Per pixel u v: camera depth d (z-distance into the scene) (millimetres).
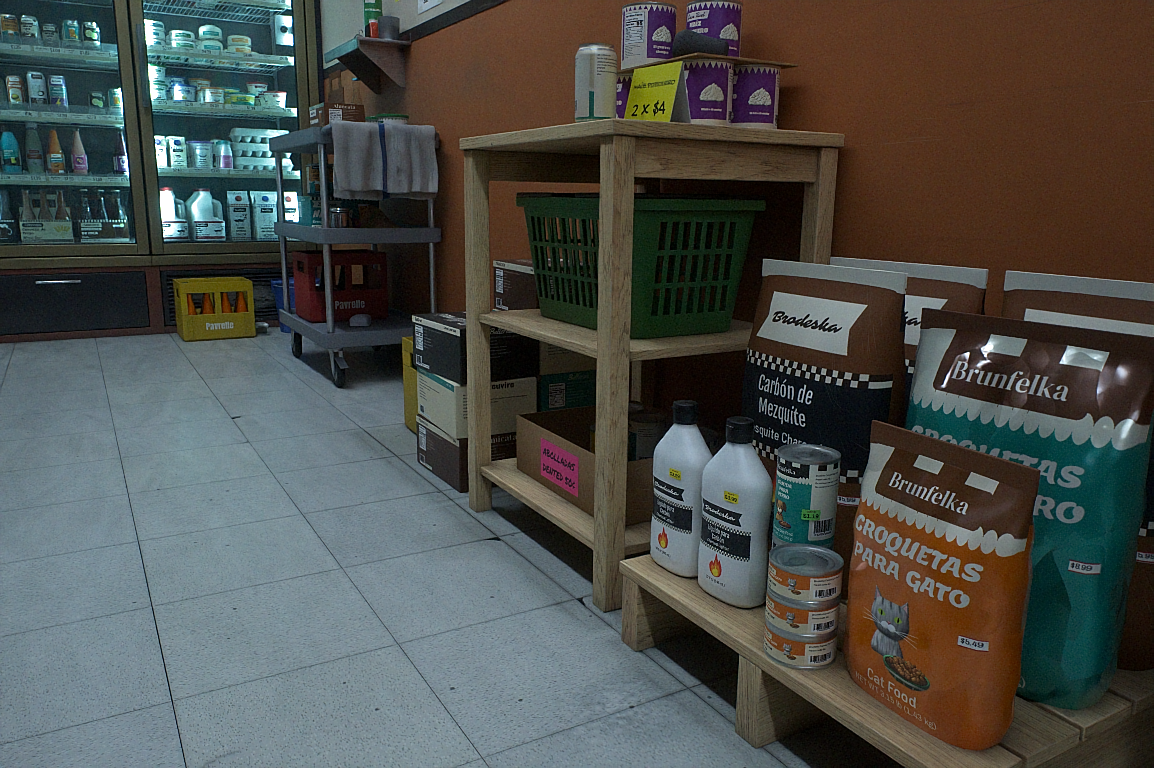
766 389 1214
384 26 3126
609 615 1371
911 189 1350
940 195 1306
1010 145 1202
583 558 1587
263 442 2301
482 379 1756
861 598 929
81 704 1114
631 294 1411
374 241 2912
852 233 1460
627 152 1238
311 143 2798
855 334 1101
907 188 1356
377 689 1157
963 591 814
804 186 1469
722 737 1063
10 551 1584
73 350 3597
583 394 2056
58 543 1623
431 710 1111
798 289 1215
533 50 2359
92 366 3272
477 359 1742
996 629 807
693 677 1196
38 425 2438
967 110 1254
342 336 2918
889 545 883
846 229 1470
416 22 3083
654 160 1276
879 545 897
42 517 1751
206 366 3302
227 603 1394
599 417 1331
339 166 2741
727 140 1319
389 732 1065
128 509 1801
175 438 2327
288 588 1450
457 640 1287
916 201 1344
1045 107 1155
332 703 1124
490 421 1784
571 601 1417
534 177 1741
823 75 1482
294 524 1732
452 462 1945
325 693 1146
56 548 1600
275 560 1560
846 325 1116
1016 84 1187
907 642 872
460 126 2835
